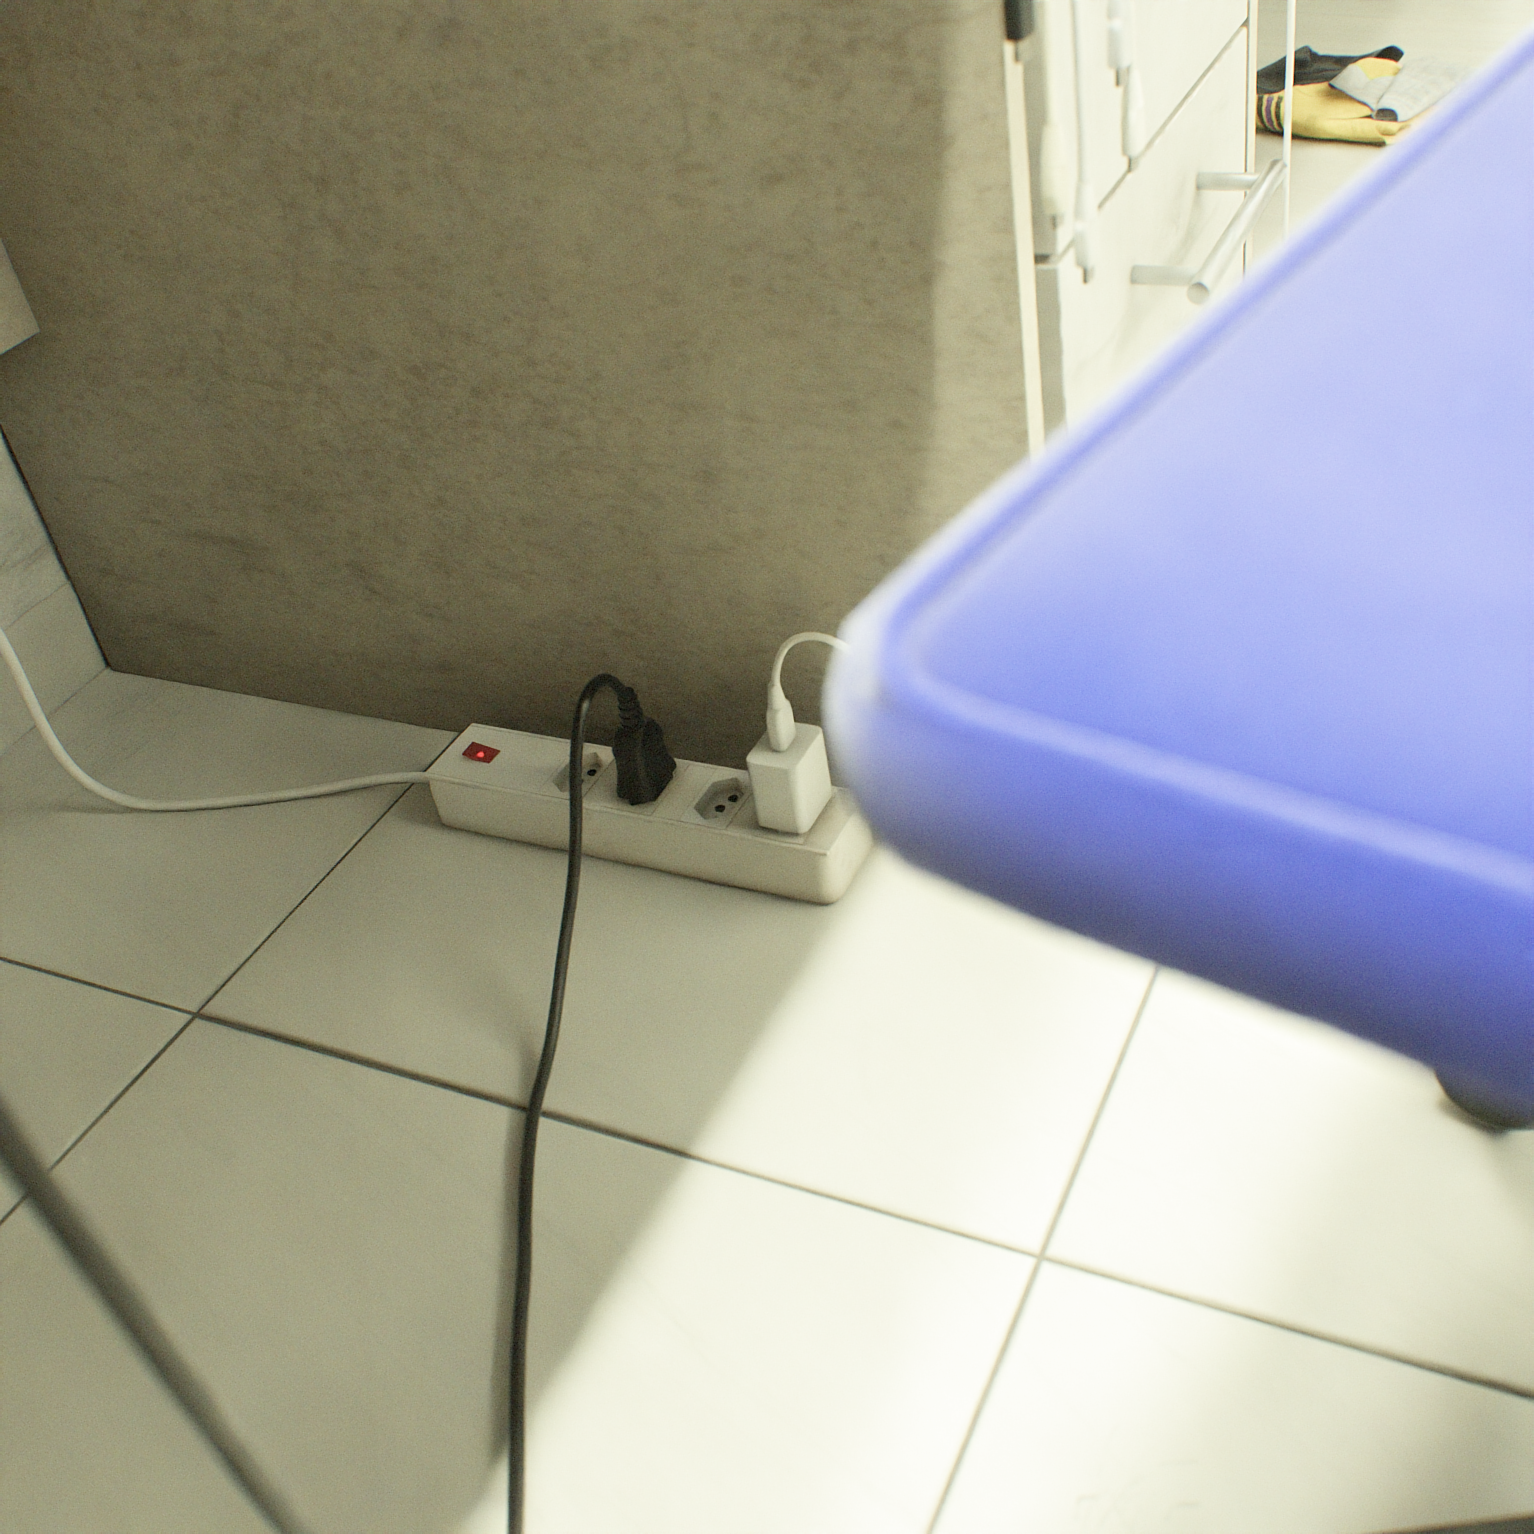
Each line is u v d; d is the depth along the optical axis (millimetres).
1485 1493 591
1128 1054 771
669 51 720
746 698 929
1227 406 266
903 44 675
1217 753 210
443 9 755
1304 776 204
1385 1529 587
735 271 771
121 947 938
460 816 966
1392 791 198
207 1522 655
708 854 893
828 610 866
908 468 794
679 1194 747
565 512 904
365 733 1070
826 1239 716
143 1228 777
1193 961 211
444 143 797
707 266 775
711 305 787
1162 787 208
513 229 810
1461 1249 667
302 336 911
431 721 1059
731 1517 625
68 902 978
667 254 781
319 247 868
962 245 715
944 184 702
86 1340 732
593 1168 766
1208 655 216
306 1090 832
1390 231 309
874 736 230
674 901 900
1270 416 259
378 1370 698
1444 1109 721
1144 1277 679
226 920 943
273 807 1022
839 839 867
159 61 841
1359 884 191
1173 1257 684
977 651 233
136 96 861
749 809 894
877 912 870
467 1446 665
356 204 841
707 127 734
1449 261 289
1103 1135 737
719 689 934
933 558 259
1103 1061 770
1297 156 1612
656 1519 629
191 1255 761
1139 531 241
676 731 969
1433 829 194
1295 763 205
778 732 845
